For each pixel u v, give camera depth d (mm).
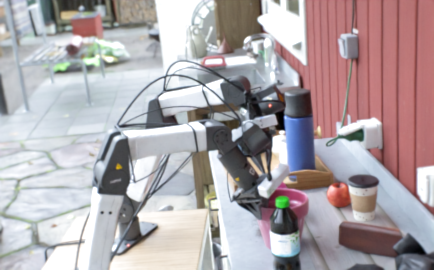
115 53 9512
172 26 7237
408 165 1749
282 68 3577
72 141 5764
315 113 2917
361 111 2152
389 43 1799
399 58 1730
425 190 1472
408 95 1690
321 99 2759
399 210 1758
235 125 3857
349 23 2192
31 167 5145
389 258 1507
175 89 1763
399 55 1728
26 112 6988
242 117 1662
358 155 2148
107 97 7389
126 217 1831
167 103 1700
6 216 4206
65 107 7072
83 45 7683
